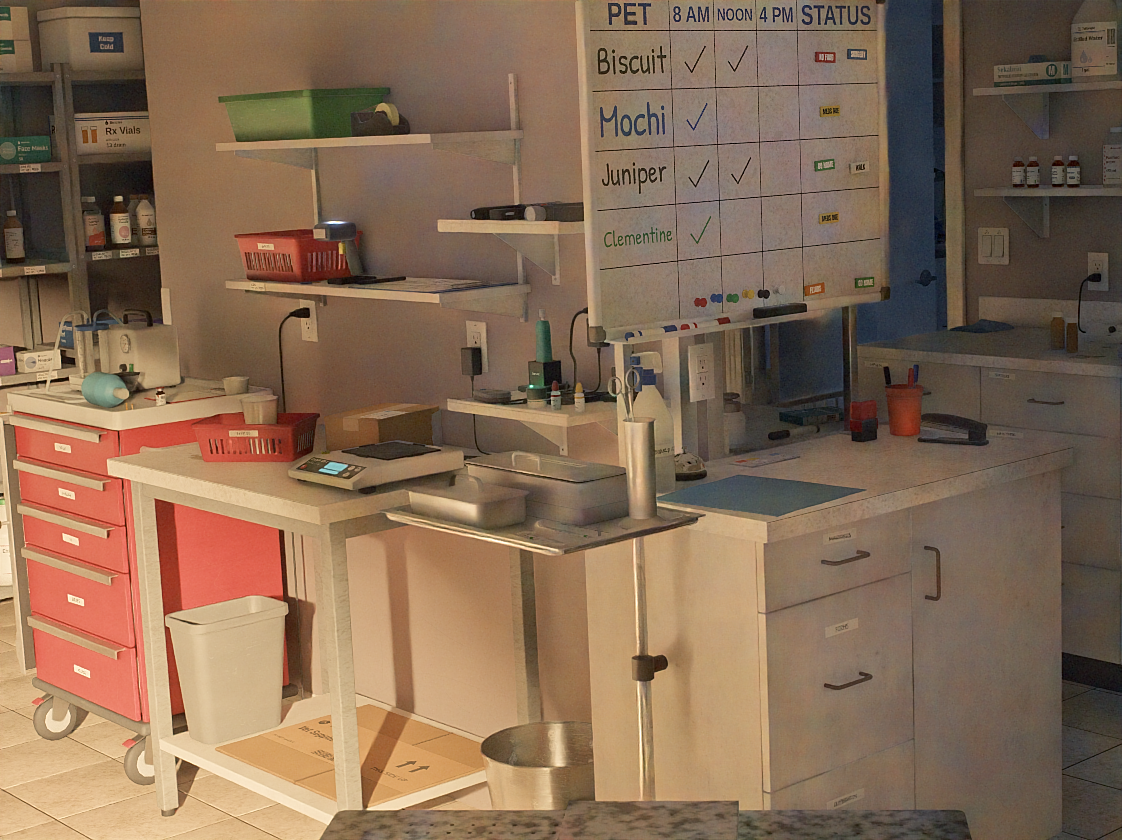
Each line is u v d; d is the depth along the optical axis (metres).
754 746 3.307
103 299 6.942
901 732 3.522
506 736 3.987
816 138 3.862
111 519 4.637
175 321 5.277
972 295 5.995
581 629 4.088
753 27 3.713
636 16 3.508
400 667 4.647
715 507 3.325
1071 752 4.678
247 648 4.424
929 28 7.249
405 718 4.515
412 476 3.883
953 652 3.605
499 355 4.178
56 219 6.793
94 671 4.827
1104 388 4.959
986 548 3.645
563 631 4.136
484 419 4.251
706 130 3.654
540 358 3.948
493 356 4.195
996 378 5.220
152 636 4.433
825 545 3.332
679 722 3.449
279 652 4.487
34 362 6.342
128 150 6.507
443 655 4.499
